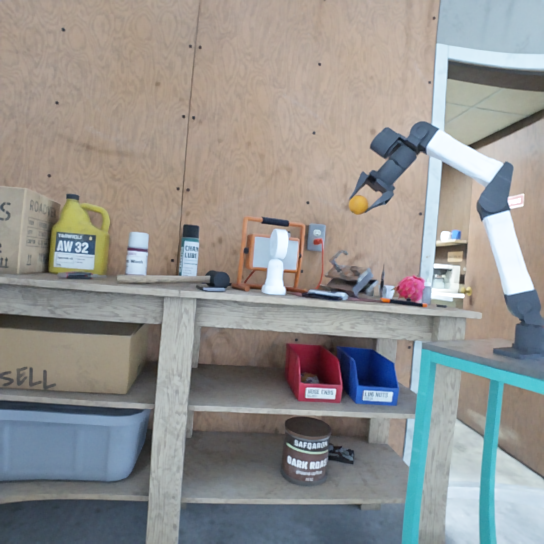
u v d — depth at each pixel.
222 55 1.534
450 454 1.125
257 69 1.551
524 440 2.053
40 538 1.270
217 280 1.152
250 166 1.553
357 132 1.602
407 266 1.635
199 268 1.534
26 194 1.085
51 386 1.079
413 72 1.628
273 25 1.556
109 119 1.488
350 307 1.052
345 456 1.373
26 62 1.449
